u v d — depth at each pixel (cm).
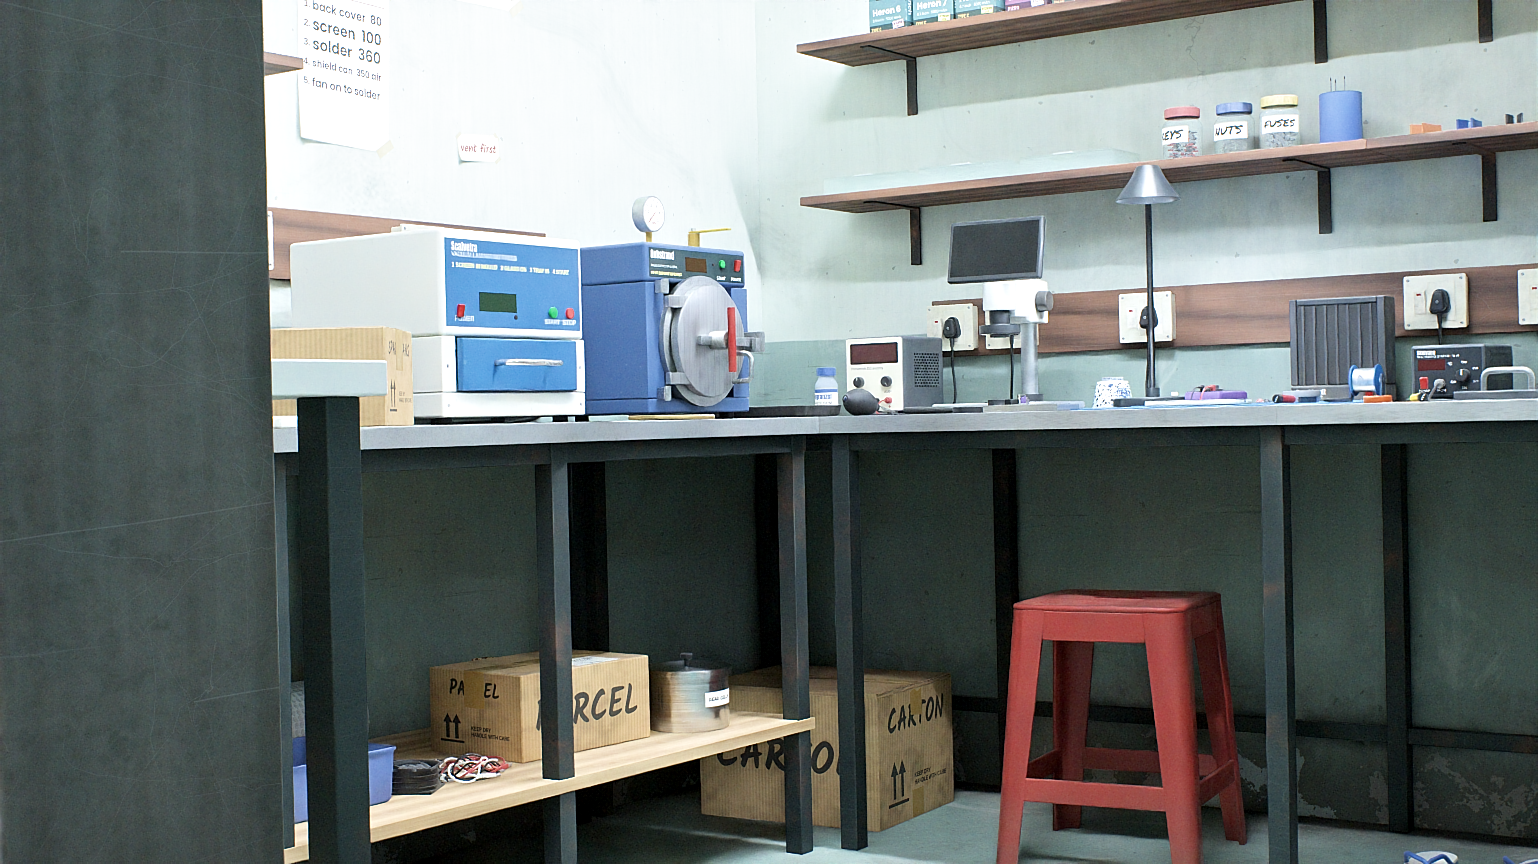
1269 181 367.2
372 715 337.7
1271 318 366.0
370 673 337.5
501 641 364.8
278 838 84.3
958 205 406.4
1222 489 373.8
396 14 345.2
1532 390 280.7
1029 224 355.6
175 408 80.3
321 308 306.4
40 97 75.3
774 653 429.0
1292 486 365.7
